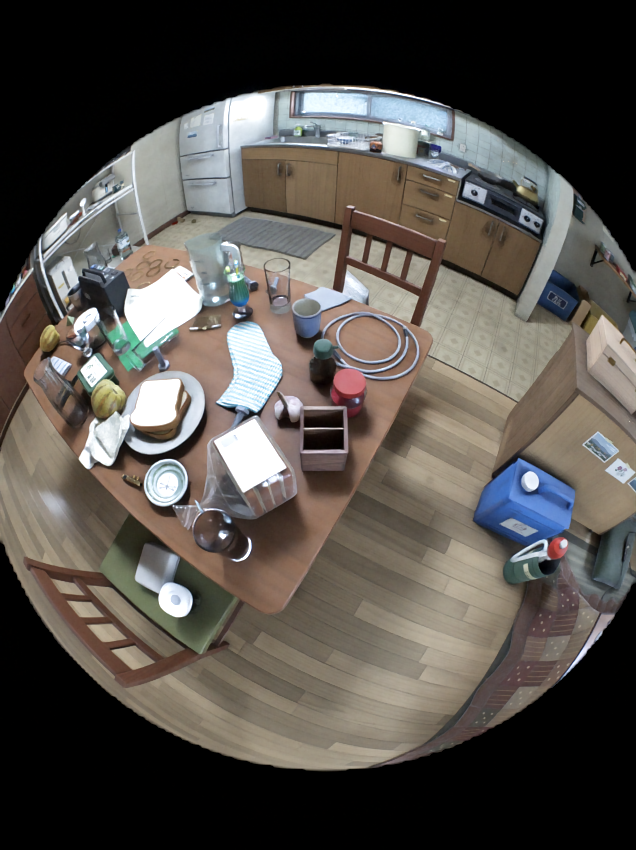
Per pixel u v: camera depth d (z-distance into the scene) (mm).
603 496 958
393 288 1968
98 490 1280
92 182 1154
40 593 920
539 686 652
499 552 1211
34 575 378
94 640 382
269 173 2032
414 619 1089
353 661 1006
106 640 922
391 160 1556
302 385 727
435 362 1681
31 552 1039
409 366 763
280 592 523
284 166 1926
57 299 1574
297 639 1048
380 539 1248
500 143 1188
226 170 1979
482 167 1581
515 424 1270
